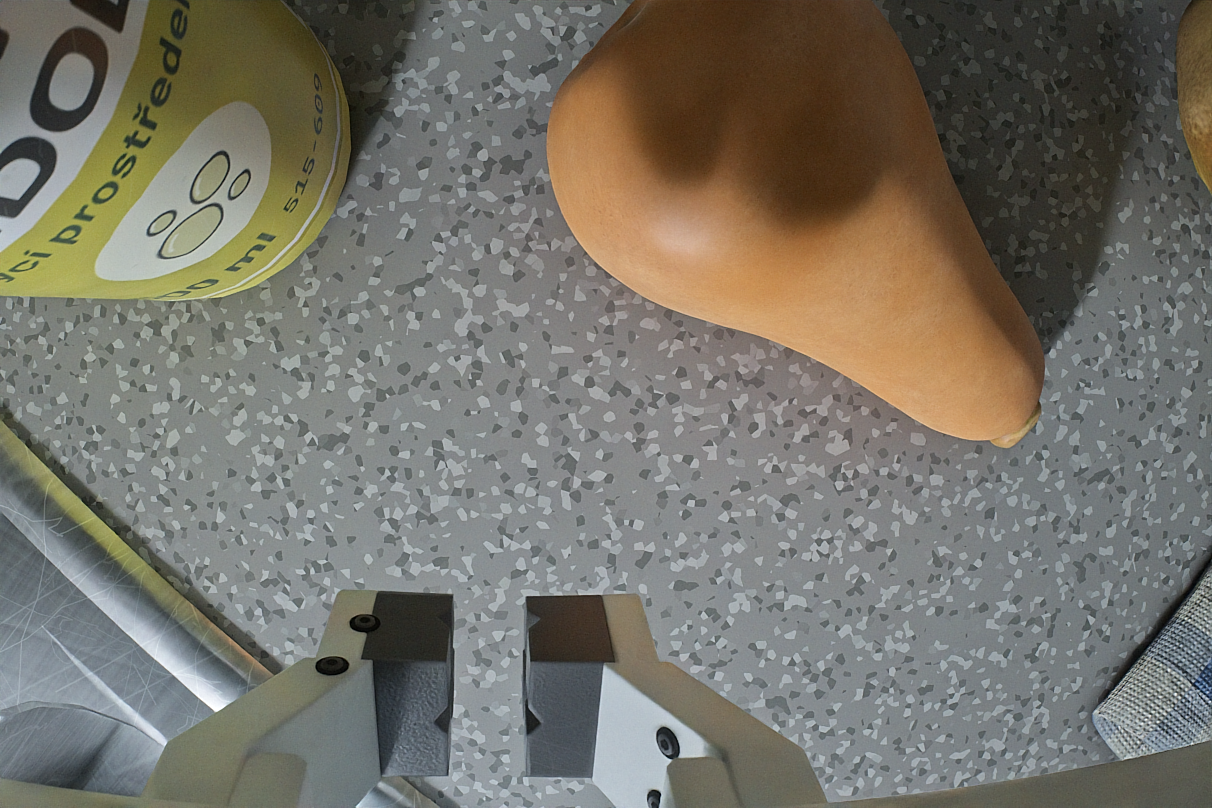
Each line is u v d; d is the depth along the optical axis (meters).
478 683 0.190
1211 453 0.180
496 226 0.178
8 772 0.250
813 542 0.184
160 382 0.184
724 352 0.180
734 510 0.184
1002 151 0.173
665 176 0.117
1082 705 0.188
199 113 0.100
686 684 0.084
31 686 0.192
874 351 0.141
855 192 0.116
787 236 0.119
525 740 0.095
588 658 0.089
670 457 0.183
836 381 0.180
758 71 0.109
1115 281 0.176
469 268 0.179
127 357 0.183
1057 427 0.180
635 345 0.180
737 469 0.183
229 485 0.186
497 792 0.193
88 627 0.189
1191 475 0.180
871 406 0.181
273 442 0.185
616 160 0.121
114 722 0.361
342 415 0.184
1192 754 0.059
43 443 0.186
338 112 0.158
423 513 0.186
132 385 0.184
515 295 0.180
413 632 0.092
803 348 0.147
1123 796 0.054
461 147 0.177
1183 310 0.176
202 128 0.103
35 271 0.096
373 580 0.188
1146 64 0.169
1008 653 0.186
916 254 0.128
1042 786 0.058
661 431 0.182
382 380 0.183
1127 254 0.175
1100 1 0.168
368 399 0.183
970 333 0.140
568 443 0.183
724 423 0.182
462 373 0.182
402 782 0.193
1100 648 0.186
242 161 0.119
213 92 0.102
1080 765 0.190
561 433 0.183
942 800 0.057
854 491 0.183
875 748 0.190
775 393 0.181
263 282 0.181
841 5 0.112
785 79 0.109
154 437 0.185
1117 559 0.183
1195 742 0.180
